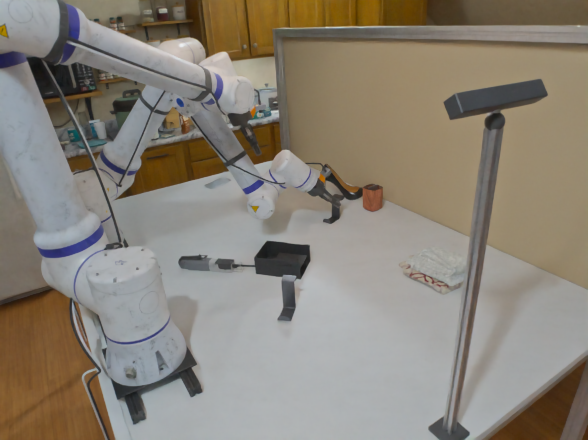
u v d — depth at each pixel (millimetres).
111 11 3277
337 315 1255
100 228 1063
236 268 1526
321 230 1745
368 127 1939
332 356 1107
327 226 1773
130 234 1829
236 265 1499
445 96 1532
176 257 1625
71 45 788
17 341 2620
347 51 1915
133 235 1818
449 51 1464
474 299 727
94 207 1564
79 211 1013
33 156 902
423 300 1290
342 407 961
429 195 1735
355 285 1384
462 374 803
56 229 986
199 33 3434
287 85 2431
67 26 765
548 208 1317
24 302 3000
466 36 1348
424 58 1563
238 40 3544
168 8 3477
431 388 991
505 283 1336
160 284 1002
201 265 1509
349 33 1824
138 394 1033
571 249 1289
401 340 1142
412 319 1215
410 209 1854
